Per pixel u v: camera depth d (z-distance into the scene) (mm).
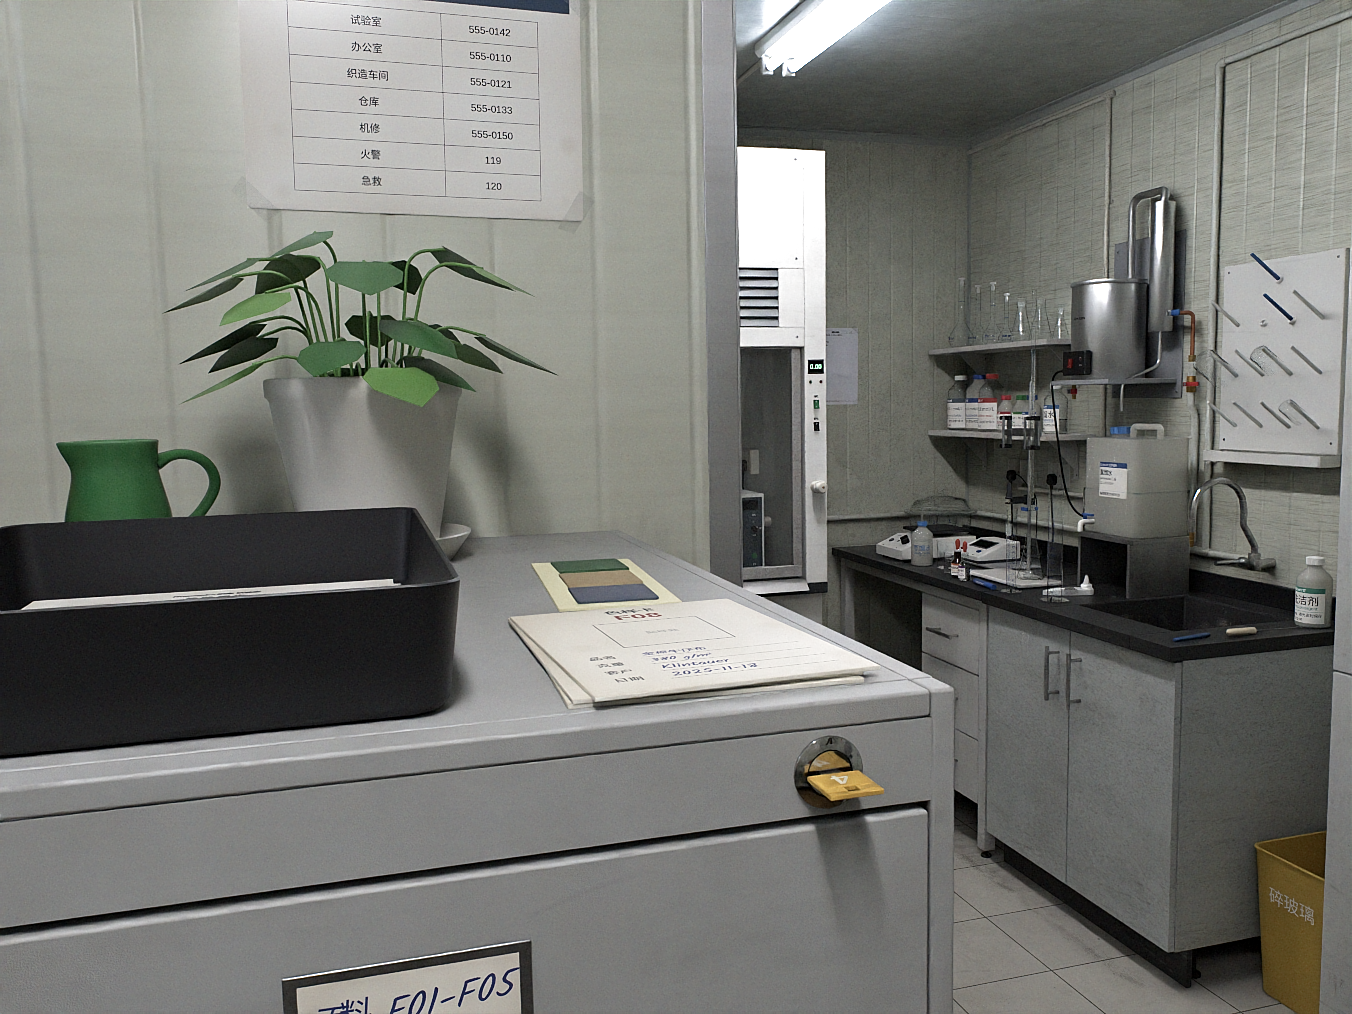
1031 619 3096
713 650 517
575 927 425
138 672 399
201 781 382
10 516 921
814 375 3447
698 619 591
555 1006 425
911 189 4313
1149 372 3443
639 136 1047
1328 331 2793
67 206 913
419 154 989
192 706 407
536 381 1040
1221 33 3102
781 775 447
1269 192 2973
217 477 885
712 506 1099
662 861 433
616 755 425
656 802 432
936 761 467
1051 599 3156
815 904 454
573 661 501
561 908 422
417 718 435
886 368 4351
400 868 405
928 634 3687
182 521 702
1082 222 3729
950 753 469
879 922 464
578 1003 428
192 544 704
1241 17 2985
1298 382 2888
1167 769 2597
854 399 4322
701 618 593
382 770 400
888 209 4292
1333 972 2329
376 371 782
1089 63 3378
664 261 1065
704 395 1089
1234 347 3091
